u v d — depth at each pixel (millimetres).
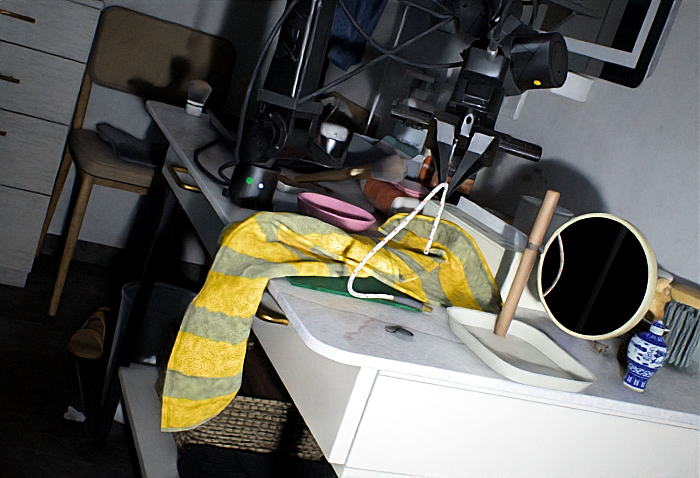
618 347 1203
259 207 1293
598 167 1575
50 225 3133
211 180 1384
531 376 928
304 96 1230
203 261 3339
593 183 1578
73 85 2619
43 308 2711
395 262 1113
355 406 931
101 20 2863
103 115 3080
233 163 1292
